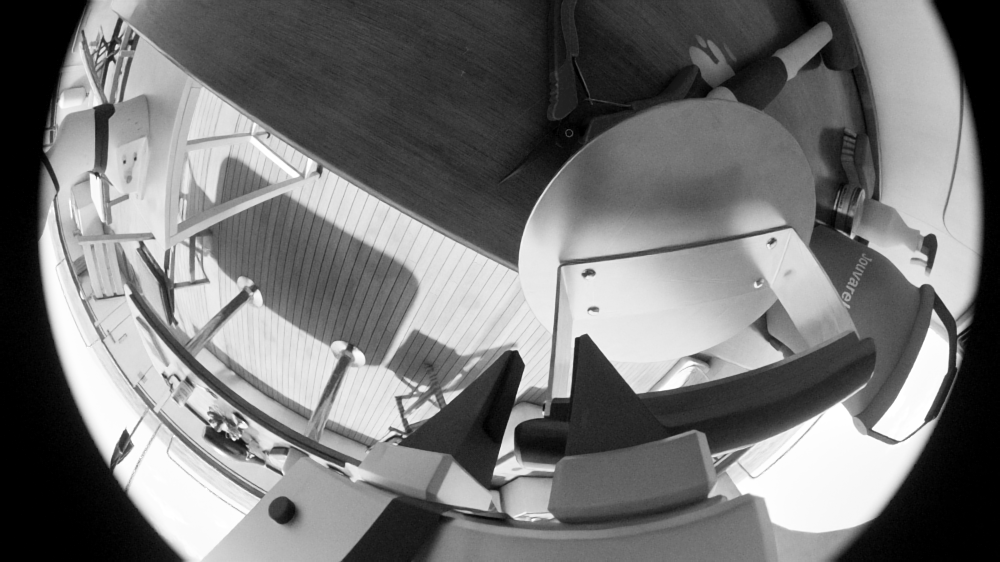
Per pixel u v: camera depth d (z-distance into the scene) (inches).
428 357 50.83
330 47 4.52
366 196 39.81
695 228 3.26
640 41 5.28
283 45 4.23
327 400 35.08
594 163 3.12
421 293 46.01
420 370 51.85
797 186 2.50
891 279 2.80
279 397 52.82
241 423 16.27
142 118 5.55
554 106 5.04
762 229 2.99
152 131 6.66
